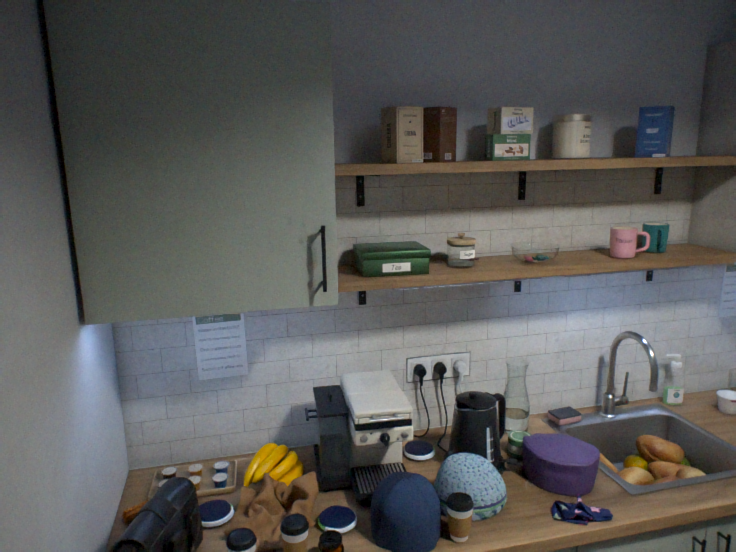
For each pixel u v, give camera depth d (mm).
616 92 1865
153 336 1661
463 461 1485
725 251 1877
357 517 1483
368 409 1483
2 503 821
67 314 1205
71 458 1163
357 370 1841
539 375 2015
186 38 1211
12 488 860
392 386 1631
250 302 1363
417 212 1777
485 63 1738
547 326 1980
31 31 1102
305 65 1280
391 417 1455
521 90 1784
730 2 1897
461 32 1701
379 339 1837
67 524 1108
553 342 2000
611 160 1648
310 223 1358
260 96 1271
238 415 1775
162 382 1695
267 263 1353
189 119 1245
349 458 1632
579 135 1696
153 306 1310
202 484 1635
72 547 1129
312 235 1365
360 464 1636
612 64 1841
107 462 1466
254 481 1569
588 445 1613
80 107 1190
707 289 2115
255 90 1266
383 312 1820
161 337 1667
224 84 1248
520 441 1737
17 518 871
